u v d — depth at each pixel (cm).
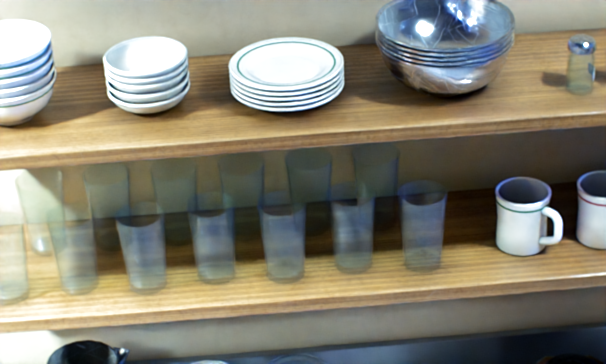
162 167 233.0
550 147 236.5
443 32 215.2
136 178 233.7
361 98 208.8
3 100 200.2
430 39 214.7
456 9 214.9
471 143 235.0
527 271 218.6
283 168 234.8
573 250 222.8
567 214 231.6
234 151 201.3
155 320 215.3
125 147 199.8
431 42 214.5
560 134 235.3
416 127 201.5
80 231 233.5
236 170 234.3
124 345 250.9
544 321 255.1
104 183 233.7
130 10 218.3
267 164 234.2
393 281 218.0
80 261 226.2
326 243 227.6
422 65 201.1
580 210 222.0
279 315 250.0
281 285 218.4
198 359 252.2
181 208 231.7
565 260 220.6
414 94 209.2
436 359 255.6
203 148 200.7
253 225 232.9
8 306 216.6
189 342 251.6
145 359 252.8
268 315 249.8
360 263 220.7
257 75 207.6
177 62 203.2
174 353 252.6
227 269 222.6
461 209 234.3
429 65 200.1
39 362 251.5
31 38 208.3
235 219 215.9
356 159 234.9
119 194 235.0
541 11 223.5
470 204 235.4
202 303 215.3
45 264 225.8
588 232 221.9
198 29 220.9
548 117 202.3
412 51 199.8
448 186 238.9
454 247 225.0
